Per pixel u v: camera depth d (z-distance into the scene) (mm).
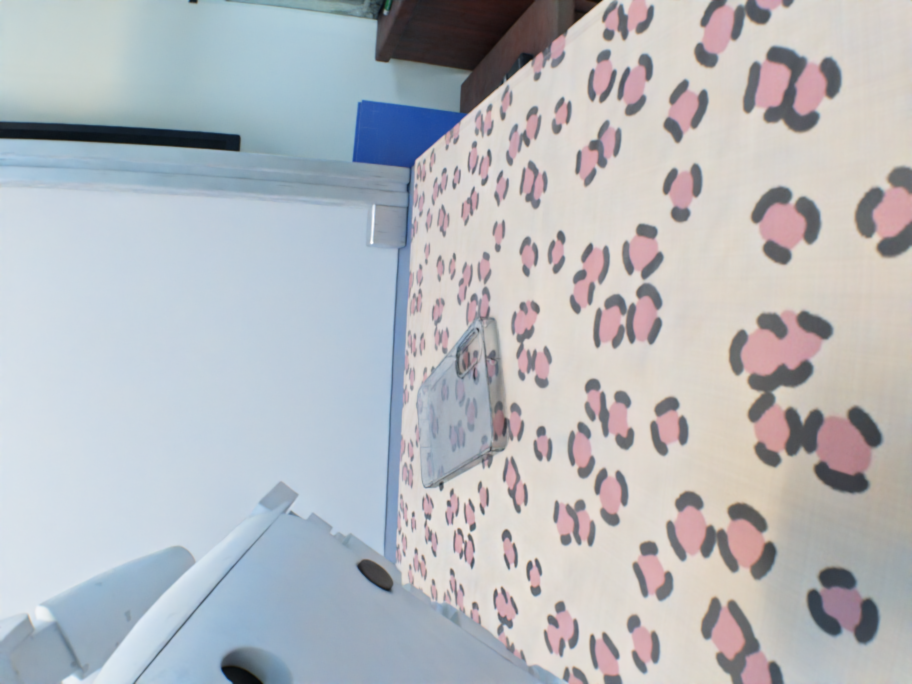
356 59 1197
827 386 142
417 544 530
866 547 127
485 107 399
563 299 284
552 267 296
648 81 220
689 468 192
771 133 161
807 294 149
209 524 621
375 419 664
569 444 272
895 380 124
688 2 196
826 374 143
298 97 1168
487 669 76
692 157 196
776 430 158
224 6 1119
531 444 311
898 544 119
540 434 302
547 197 304
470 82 1160
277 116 1158
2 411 555
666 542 201
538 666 101
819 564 140
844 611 131
